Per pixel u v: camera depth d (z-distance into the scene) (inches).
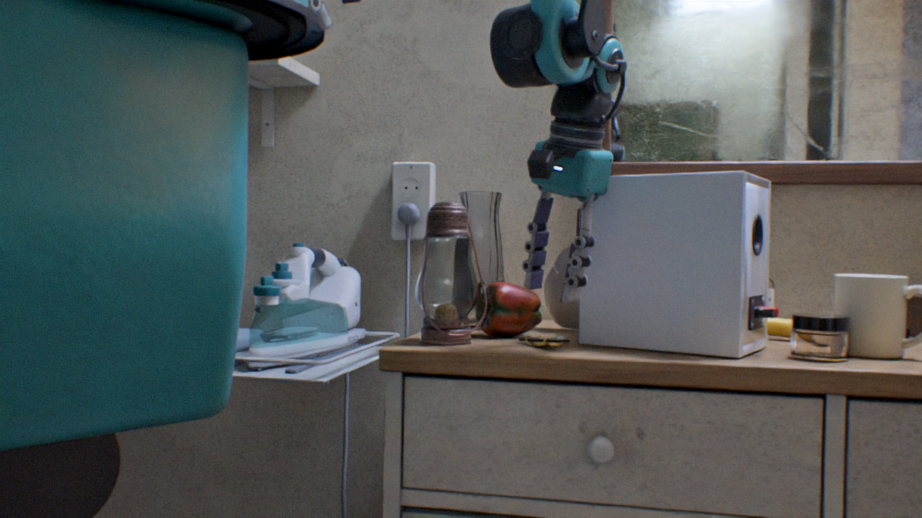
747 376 33.11
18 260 15.16
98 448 21.20
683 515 34.24
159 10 17.76
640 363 34.02
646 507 34.84
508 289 40.98
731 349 34.70
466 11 53.56
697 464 34.10
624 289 37.51
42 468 20.18
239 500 57.41
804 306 49.28
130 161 16.56
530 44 29.92
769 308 35.94
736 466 33.77
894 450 32.47
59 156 15.52
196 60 17.60
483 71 53.35
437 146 54.07
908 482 32.37
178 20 17.43
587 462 35.08
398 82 54.60
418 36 54.27
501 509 35.91
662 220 36.46
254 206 56.93
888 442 32.52
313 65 55.88
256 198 56.89
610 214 37.91
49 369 16.54
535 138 52.67
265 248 56.79
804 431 33.19
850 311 36.05
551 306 46.34
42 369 16.43
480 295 41.27
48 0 15.34
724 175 34.86
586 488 35.10
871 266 48.46
